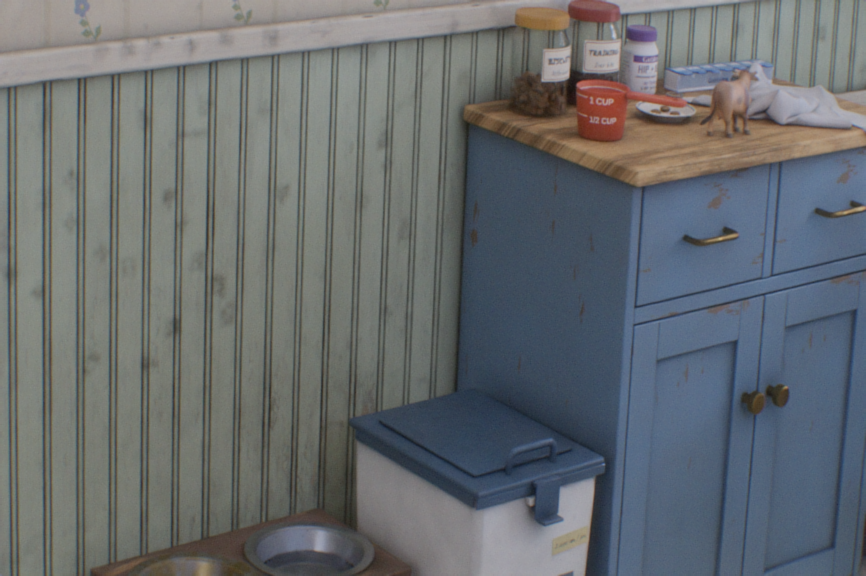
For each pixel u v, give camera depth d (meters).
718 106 3.412
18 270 3.079
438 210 3.561
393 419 3.403
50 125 3.067
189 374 3.309
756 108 3.536
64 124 3.078
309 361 3.453
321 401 3.489
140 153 3.170
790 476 3.642
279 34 3.266
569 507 3.306
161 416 3.292
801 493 3.671
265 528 3.374
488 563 3.223
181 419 3.317
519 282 3.485
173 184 3.218
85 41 3.081
